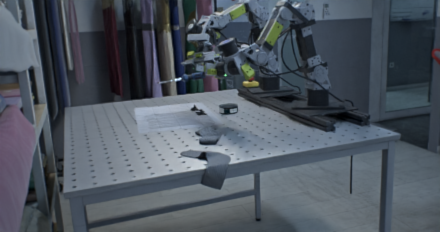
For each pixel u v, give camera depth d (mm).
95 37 3613
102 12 3257
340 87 4551
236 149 1322
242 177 3347
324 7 4266
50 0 2883
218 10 6699
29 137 1397
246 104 1995
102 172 1170
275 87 2023
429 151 3765
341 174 3319
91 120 1805
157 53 3824
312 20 1556
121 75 3460
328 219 2604
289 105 1713
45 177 2089
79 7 3523
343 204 2798
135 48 3263
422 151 3773
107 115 1889
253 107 1922
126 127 1661
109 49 3280
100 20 3601
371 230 2450
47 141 2189
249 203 2875
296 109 1630
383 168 1451
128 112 1932
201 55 1735
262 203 2866
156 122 1717
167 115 1835
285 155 1258
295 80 5449
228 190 3107
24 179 1153
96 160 1275
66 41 3039
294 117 1669
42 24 2910
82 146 1427
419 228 2449
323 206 2782
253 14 1911
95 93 3704
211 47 1761
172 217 2720
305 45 1567
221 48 1485
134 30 3248
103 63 3678
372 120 4827
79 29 3557
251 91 2016
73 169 1204
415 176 3215
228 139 1440
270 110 1846
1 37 945
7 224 876
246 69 1499
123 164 1228
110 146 1413
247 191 2551
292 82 5440
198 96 2255
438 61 2464
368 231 2441
